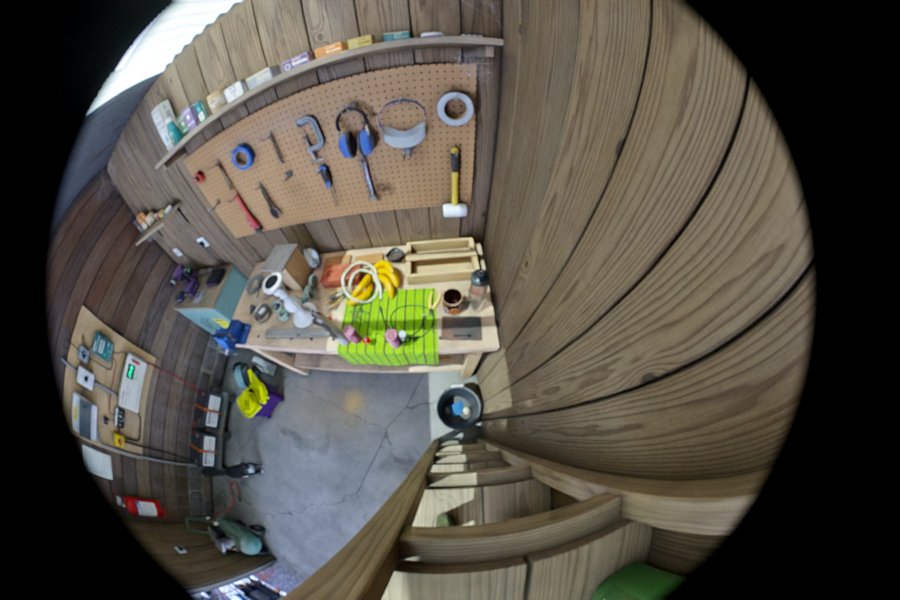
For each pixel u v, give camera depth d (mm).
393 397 1563
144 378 689
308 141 668
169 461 631
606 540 85
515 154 570
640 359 195
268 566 537
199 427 1138
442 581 91
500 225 836
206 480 927
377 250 1209
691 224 113
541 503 332
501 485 374
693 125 69
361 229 1109
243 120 517
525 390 614
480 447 982
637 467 149
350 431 1422
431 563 115
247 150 607
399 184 875
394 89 546
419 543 131
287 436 1374
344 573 63
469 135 695
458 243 1132
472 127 668
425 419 1461
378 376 1659
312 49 387
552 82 278
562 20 151
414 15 337
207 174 654
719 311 86
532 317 574
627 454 176
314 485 1162
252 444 1297
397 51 445
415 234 1154
